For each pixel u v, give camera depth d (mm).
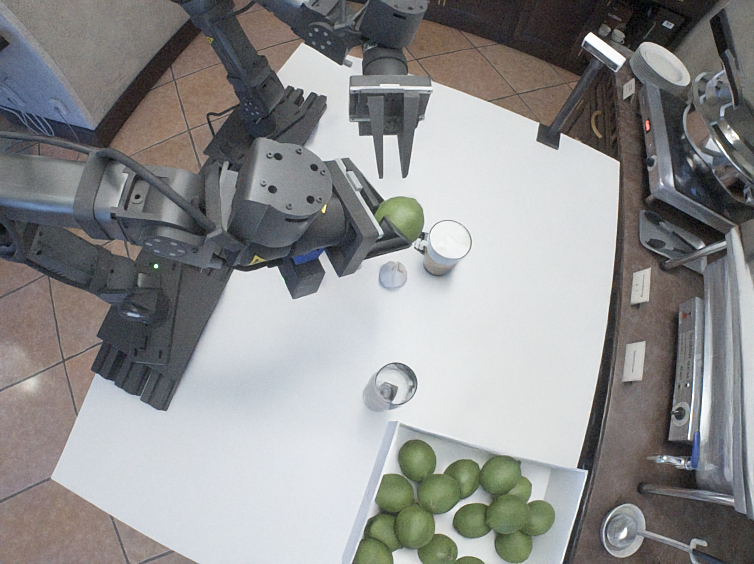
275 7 463
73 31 1314
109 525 1205
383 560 486
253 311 707
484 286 769
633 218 966
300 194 281
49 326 1449
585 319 766
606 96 1316
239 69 606
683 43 1758
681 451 750
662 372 817
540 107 2173
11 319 1432
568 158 915
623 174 1020
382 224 397
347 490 615
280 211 269
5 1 1079
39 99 1525
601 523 683
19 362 1373
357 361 695
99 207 272
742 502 511
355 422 657
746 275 642
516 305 762
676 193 869
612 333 909
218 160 767
